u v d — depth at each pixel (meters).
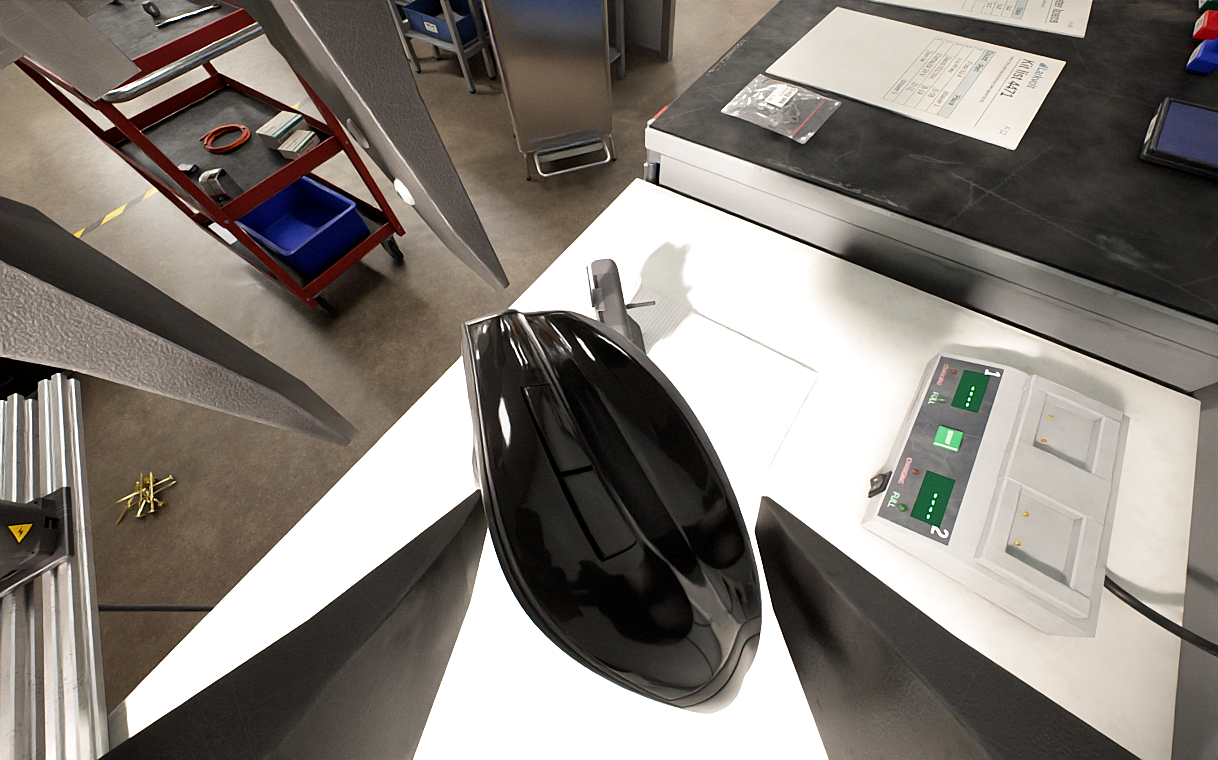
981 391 0.354
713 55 2.428
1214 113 0.452
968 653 0.053
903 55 0.559
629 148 2.056
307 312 1.669
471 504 0.085
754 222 0.536
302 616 0.333
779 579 0.081
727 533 0.092
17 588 0.335
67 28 0.067
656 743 0.284
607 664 0.066
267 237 1.636
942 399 0.360
